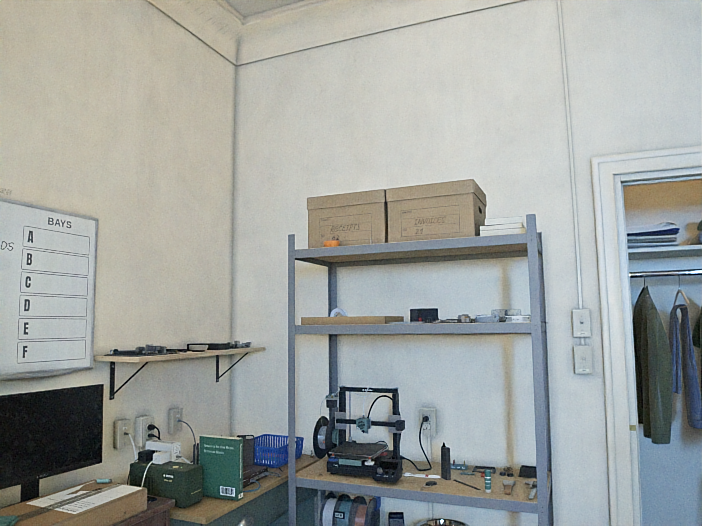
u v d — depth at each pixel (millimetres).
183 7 2747
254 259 3046
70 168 2101
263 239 3036
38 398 1762
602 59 2411
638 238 2678
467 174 2610
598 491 2244
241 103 3195
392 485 2156
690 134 2238
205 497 2078
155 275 2516
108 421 2205
